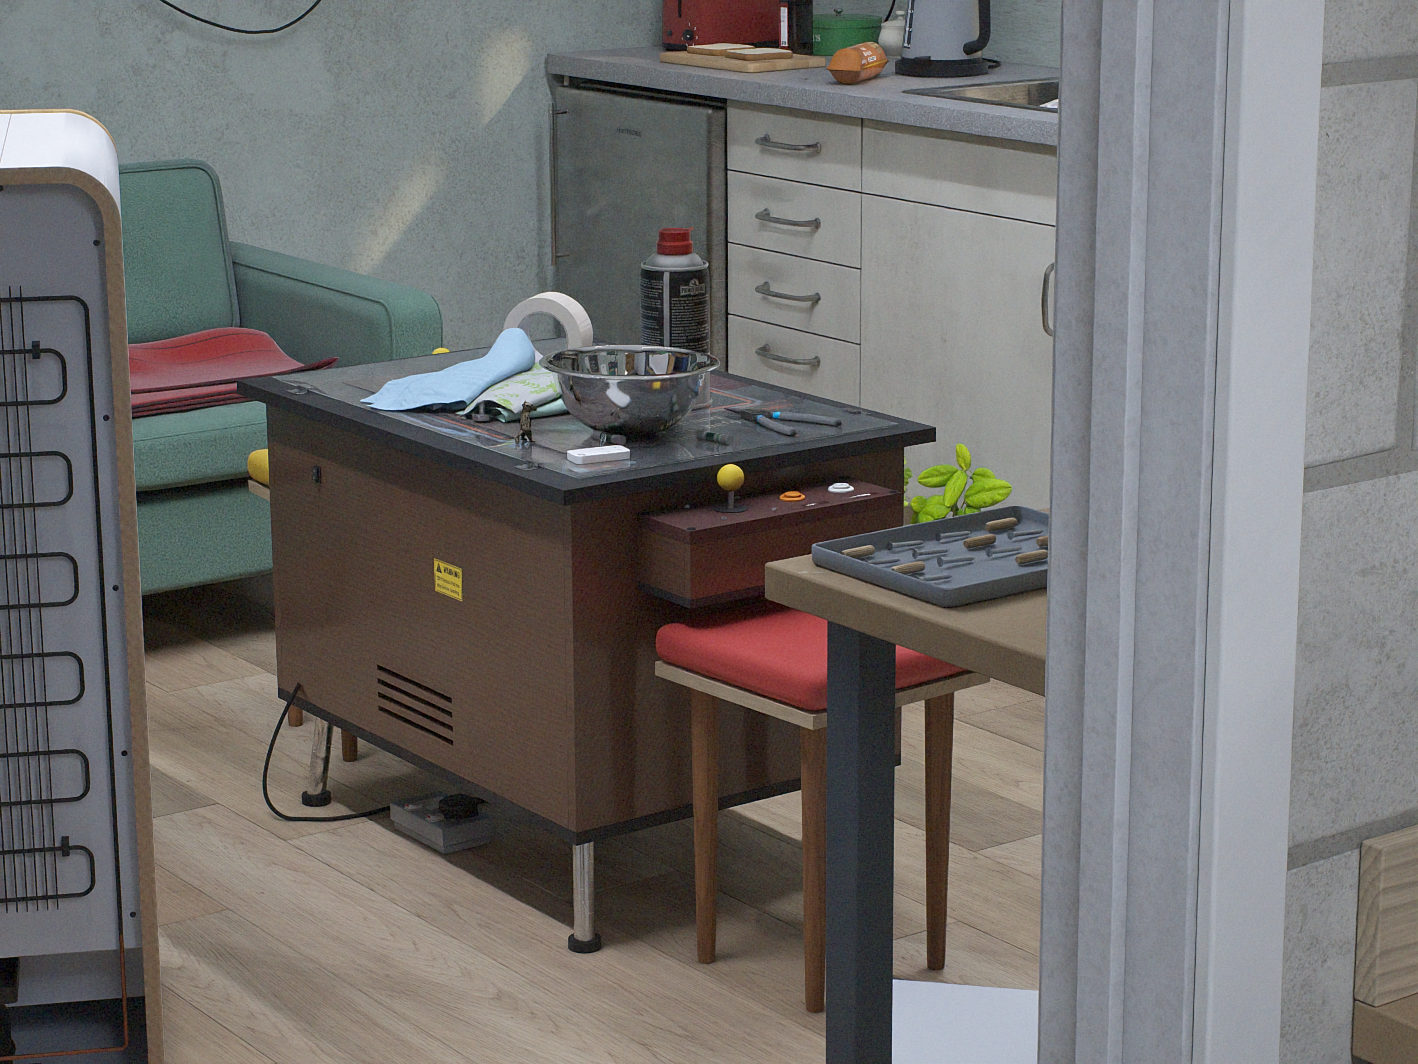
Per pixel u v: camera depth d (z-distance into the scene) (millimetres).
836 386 5867
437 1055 3709
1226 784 1710
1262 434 1672
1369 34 1682
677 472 3890
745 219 6024
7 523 3332
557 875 4299
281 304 5689
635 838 4444
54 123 3580
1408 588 1793
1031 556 2409
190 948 4046
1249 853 1732
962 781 4681
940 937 3947
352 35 6177
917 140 5565
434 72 6305
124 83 5906
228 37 6016
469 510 4042
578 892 4020
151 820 3399
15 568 3346
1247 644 1697
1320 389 1714
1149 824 1747
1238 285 1638
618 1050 3720
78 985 3621
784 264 5943
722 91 5955
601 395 3982
